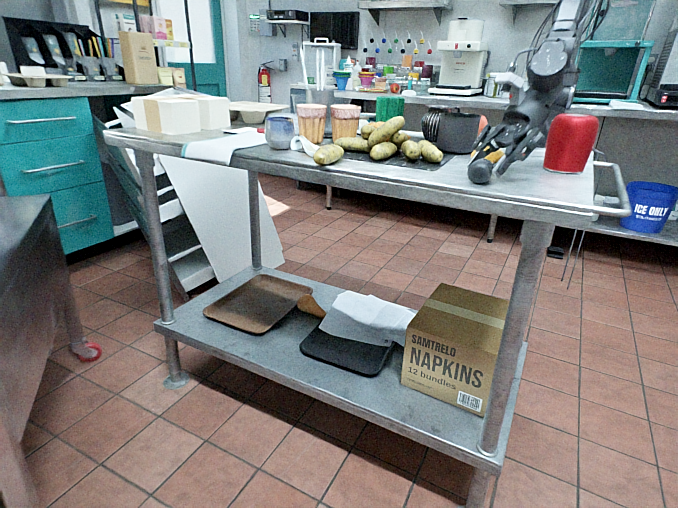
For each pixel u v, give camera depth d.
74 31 2.659
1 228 1.169
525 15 2.991
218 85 4.070
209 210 2.019
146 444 1.354
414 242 2.914
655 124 2.868
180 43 2.932
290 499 1.200
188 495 1.204
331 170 0.926
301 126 1.150
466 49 2.834
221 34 3.966
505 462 1.337
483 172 0.811
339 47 3.556
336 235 2.983
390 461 1.322
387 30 3.440
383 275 2.453
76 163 2.215
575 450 1.393
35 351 1.105
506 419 1.145
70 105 2.177
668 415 1.553
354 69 3.286
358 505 1.192
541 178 0.891
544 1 2.715
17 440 0.931
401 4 3.098
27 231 1.160
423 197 0.850
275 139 1.056
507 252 2.812
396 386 1.242
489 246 2.894
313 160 0.934
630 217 2.591
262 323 1.503
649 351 1.892
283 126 1.048
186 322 1.500
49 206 1.416
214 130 1.306
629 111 2.313
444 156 1.062
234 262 2.189
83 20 2.753
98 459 1.302
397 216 3.389
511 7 2.957
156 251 1.376
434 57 3.345
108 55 2.718
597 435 1.452
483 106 2.626
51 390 1.555
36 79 2.048
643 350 1.896
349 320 1.535
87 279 2.295
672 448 1.422
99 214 2.433
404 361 1.214
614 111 2.342
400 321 1.511
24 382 1.007
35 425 1.415
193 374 1.648
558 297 2.292
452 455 1.076
